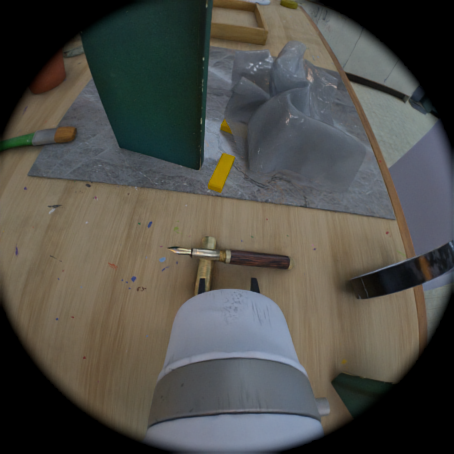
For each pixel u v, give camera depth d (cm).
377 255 23.8
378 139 173.0
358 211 26.0
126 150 25.8
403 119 198.8
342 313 20.4
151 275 19.9
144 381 16.0
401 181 85.2
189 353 9.4
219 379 7.0
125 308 18.3
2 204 20.8
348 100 37.8
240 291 13.1
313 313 20.1
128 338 17.3
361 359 18.5
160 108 18.8
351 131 33.3
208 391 6.7
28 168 23.4
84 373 15.5
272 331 10.7
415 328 20.3
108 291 18.8
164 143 23.0
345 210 25.8
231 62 38.4
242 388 6.7
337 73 42.7
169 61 14.6
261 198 25.0
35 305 17.1
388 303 21.3
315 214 25.3
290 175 27.1
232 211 24.1
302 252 22.9
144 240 21.4
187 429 5.7
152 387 15.9
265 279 21.1
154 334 17.7
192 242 21.9
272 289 20.7
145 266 20.2
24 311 16.7
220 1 52.5
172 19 11.8
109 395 15.0
